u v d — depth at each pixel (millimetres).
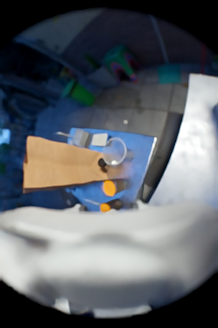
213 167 219
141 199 809
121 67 756
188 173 288
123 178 397
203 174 246
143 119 879
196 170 267
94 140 494
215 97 185
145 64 793
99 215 73
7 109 4132
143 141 348
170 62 585
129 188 374
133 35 418
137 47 565
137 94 923
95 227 54
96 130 534
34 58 3130
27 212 67
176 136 664
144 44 492
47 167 252
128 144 392
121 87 1083
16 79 1581
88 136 580
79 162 362
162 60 615
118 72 998
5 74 1214
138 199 862
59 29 367
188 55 370
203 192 238
